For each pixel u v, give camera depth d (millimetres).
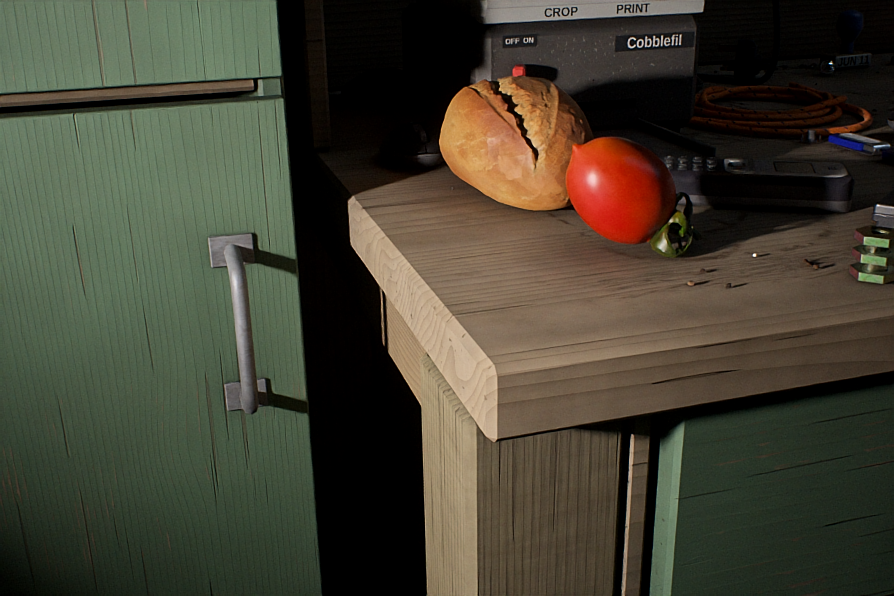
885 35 1354
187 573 751
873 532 566
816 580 566
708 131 903
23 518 697
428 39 938
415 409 1364
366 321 1174
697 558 532
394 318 731
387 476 1388
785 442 522
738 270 554
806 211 659
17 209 624
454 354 492
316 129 845
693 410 498
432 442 555
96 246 647
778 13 1082
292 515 761
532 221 650
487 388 448
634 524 537
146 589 746
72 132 618
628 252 587
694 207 673
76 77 608
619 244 602
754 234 615
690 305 507
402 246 606
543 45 816
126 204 643
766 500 532
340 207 750
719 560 537
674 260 572
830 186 646
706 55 1284
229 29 624
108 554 726
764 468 524
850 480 546
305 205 1098
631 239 573
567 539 526
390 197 712
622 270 558
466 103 681
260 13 627
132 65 615
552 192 647
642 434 517
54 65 602
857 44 1345
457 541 528
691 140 780
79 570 724
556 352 456
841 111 945
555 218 655
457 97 702
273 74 642
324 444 1210
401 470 1392
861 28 1209
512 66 814
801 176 651
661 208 561
